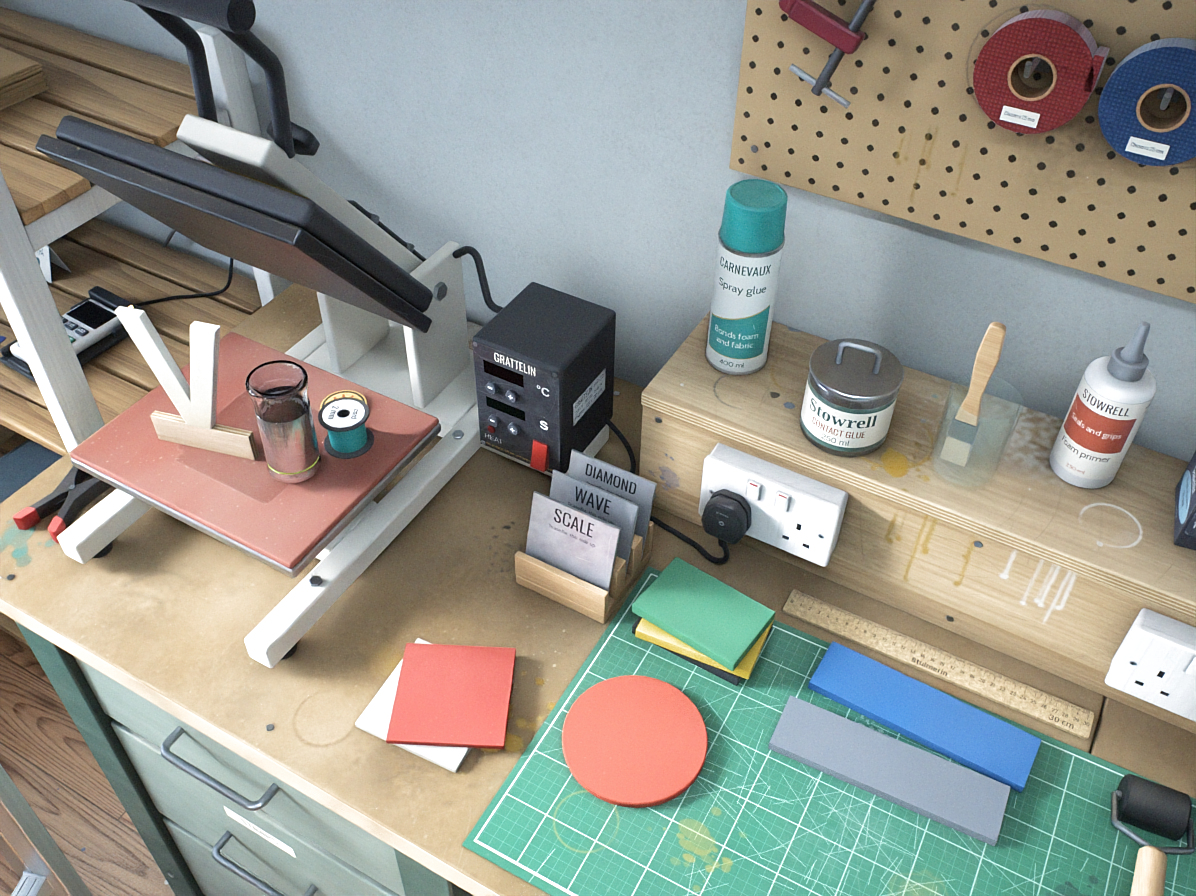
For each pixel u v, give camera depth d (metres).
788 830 0.964
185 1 0.825
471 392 1.320
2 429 1.923
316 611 1.100
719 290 1.098
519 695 1.063
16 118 1.346
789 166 1.087
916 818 0.974
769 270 1.068
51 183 1.238
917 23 0.940
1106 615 1.007
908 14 0.939
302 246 0.873
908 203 1.047
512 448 1.226
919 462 1.063
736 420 1.103
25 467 1.882
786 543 1.122
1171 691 0.983
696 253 1.248
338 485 1.098
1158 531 1.002
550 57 1.186
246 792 1.257
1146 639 0.961
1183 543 0.985
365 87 1.352
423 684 1.056
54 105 1.372
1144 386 0.964
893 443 1.082
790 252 1.183
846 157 1.050
